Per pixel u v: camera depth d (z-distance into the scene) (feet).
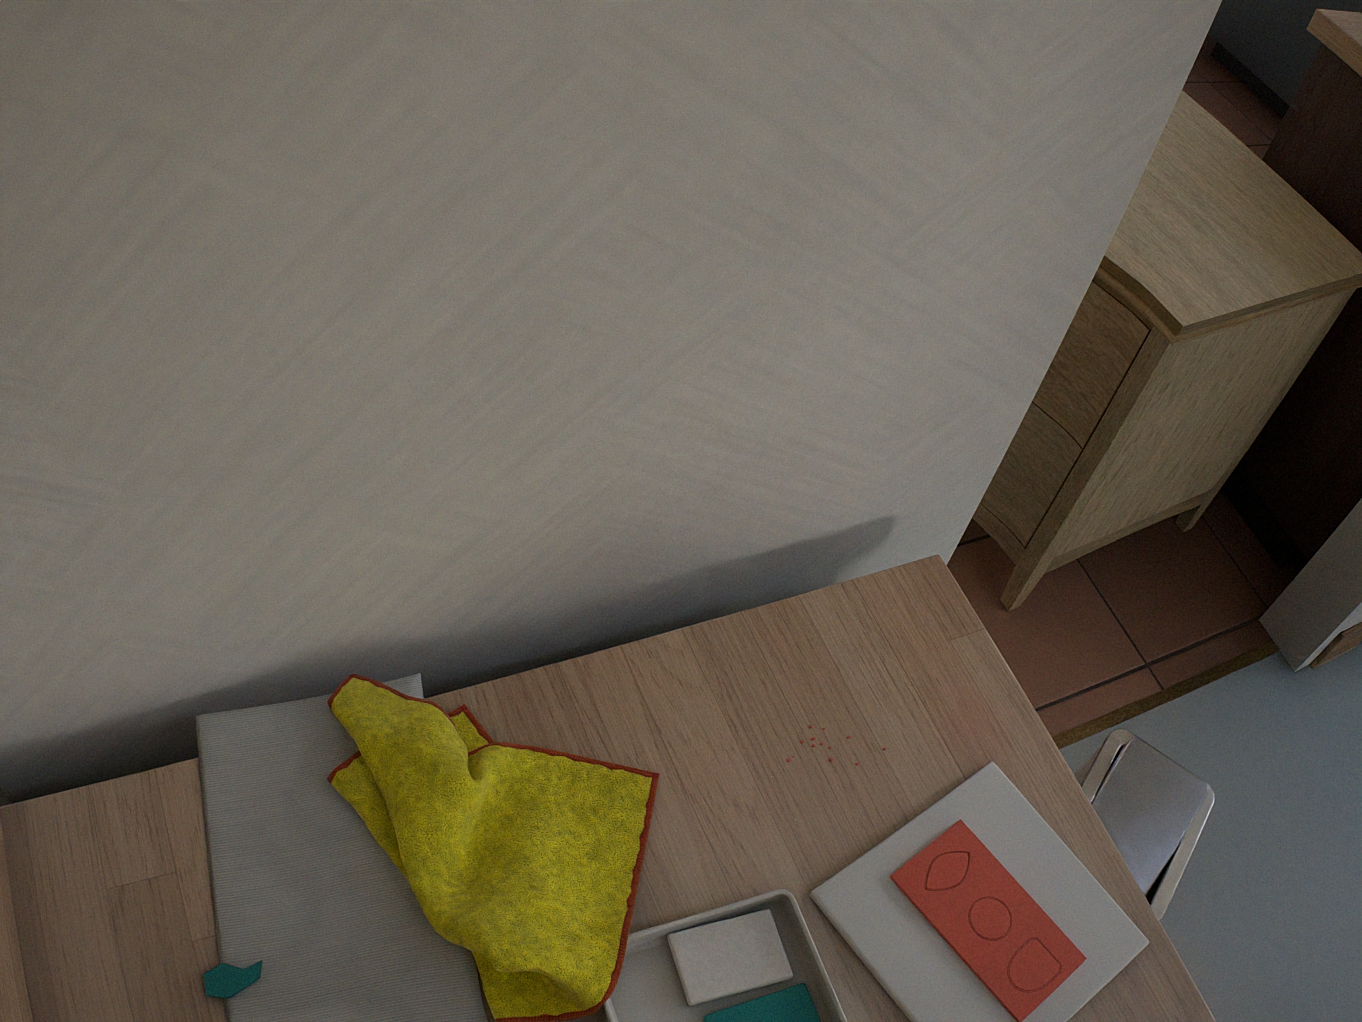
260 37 1.247
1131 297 4.864
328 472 1.874
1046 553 5.967
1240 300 4.853
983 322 2.300
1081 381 5.328
